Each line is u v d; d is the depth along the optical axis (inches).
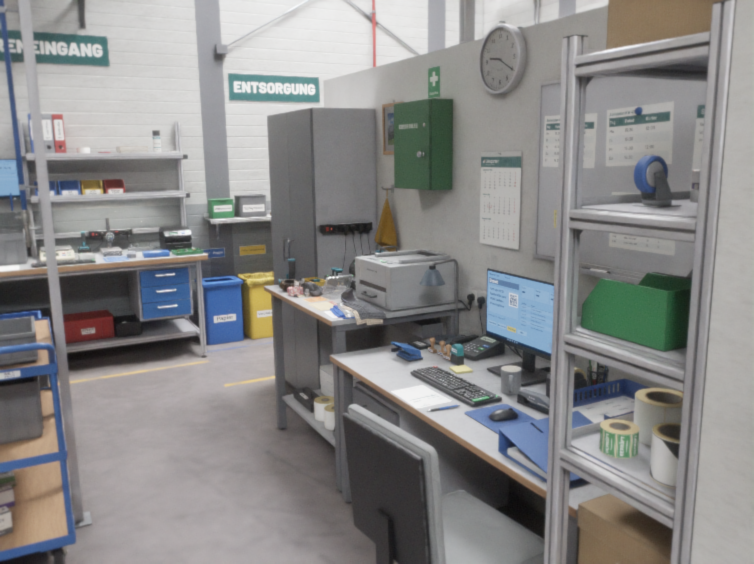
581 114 56.26
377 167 166.33
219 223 245.80
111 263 202.69
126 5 219.97
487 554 79.85
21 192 109.54
